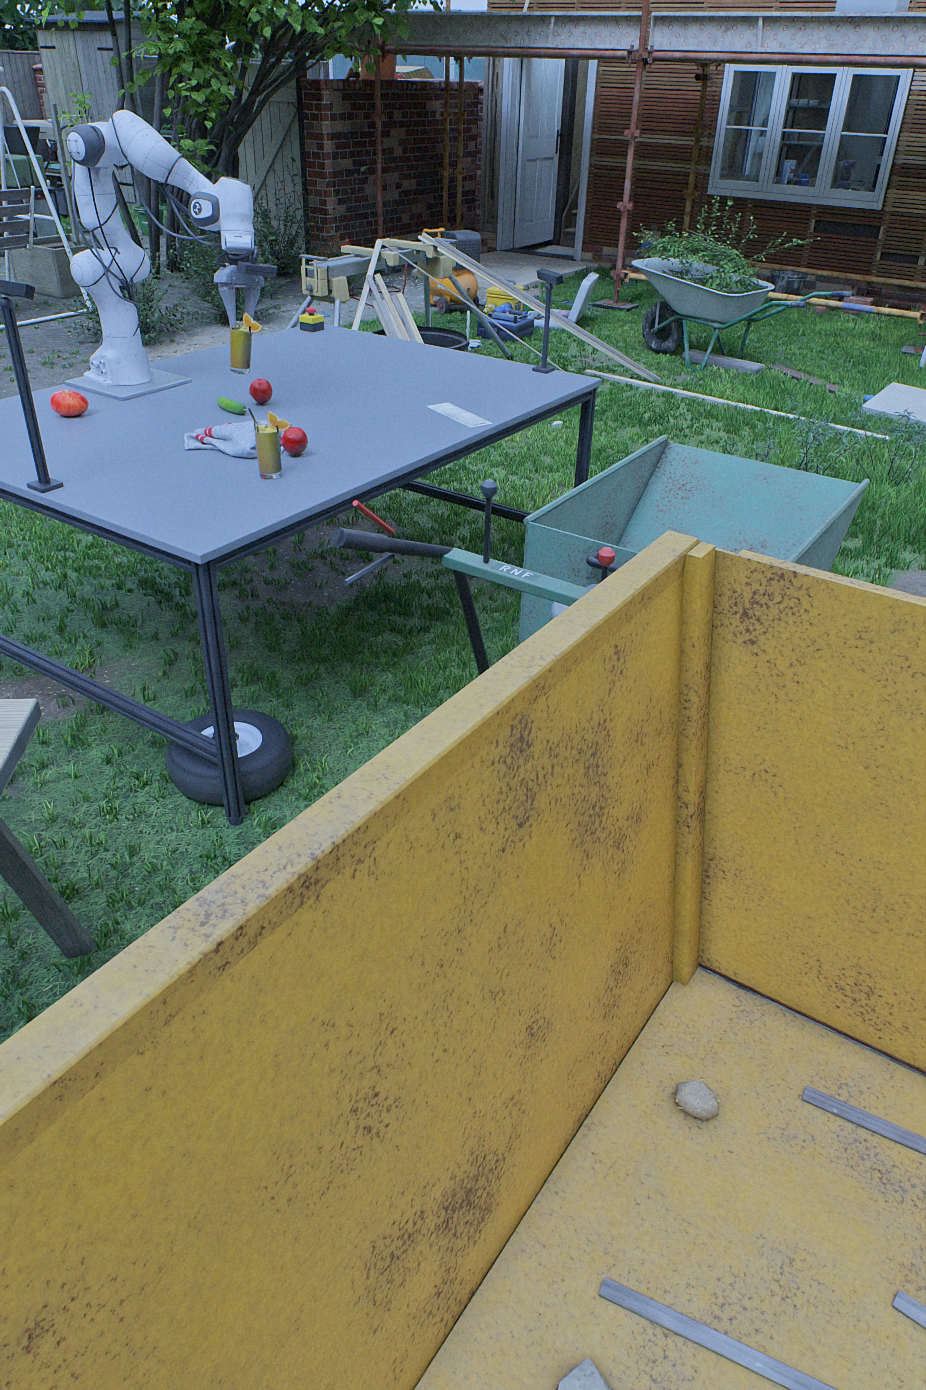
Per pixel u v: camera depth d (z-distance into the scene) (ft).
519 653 4.111
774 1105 5.716
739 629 5.309
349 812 3.209
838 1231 5.102
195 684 9.928
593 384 10.736
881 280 26.120
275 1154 3.194
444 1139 4.188
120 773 8.665
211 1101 2.875
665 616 5.041
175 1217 2.850
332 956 3.228
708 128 27.783
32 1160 2.372
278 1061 3.104
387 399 9.970
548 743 4.225
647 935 5.866
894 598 4.761
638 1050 6.012
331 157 28.737
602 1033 5.566
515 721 3.937
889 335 23.812
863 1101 5.755
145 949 2.693
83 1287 2.602
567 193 34.582
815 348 22.989
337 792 3.295
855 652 4.994
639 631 4.799
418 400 9.971
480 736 3.712
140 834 7.993
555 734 4.264
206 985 2.750
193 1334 3.034
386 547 6.016
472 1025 4.184
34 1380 2.526
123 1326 2.762
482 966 4.146
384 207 31.312
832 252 27.384
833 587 4.909
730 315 19.969
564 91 32.759
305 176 29.168
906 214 25.998
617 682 4.706
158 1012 2.608
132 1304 2.774
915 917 5.475
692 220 29.111
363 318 24.365
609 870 5.131
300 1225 3.404
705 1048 6.037
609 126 29.275
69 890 7.273
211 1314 3.088
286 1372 3.527
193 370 10.693
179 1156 2.809
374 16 22.759
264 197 30.451
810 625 5.067
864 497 14.381
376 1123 3.688
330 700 9.623
